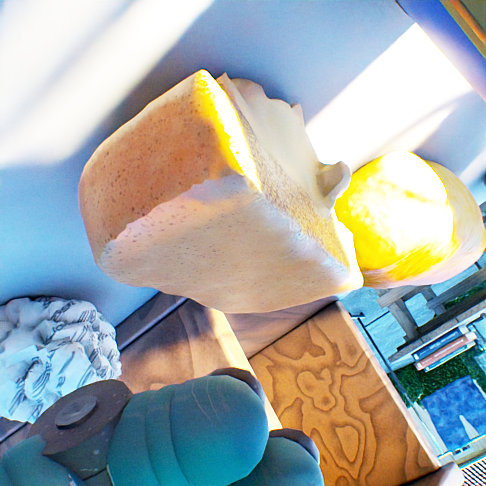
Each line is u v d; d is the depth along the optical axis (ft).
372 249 0.855
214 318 0.885
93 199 0.450
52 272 0.705
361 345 1.455
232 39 0.498
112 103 0.494
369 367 1.436
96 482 0.207
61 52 0.419
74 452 0.201
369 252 0.858
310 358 1.523
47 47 0.409
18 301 0.711
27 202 0.557
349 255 0.676
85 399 0.228
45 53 0.413
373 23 0.581
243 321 1.220
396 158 0.874
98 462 0.206
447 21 0.414
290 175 0.559
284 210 0.461
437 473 1.292
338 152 0.813
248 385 0.223
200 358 0.879
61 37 0.408
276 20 0.505
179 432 0.200
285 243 0.502
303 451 0.246
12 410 0.656
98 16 0.408
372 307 17.878
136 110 0.517
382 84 0.702
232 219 0.432
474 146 1.098
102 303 0.869
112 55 0.446
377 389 1.420
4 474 0.200
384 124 0.807
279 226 0.469
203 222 0.428
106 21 0.415
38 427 0.223
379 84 0.698
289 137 0.584
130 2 0.411
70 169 0.545
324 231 0.596
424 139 0.935
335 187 0.637
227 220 0.432
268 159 0.489
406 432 1.371
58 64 0.428
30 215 0.578
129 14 0.420
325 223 0.625
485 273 10.223
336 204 0.886
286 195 0.489
